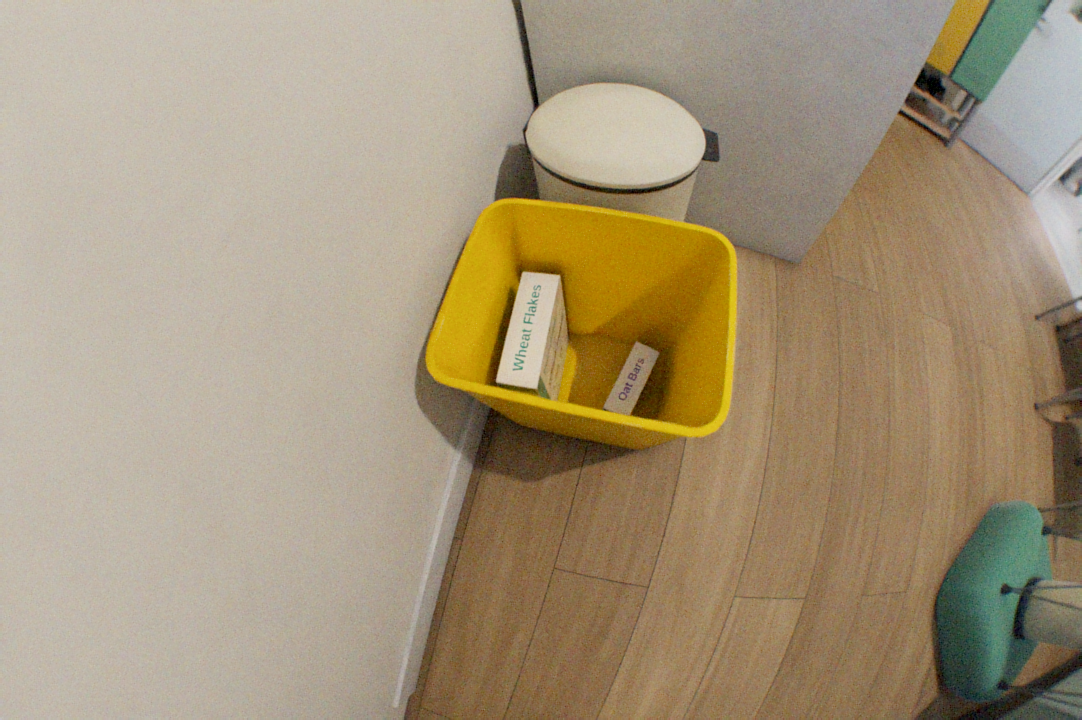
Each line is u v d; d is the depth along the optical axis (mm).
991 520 386
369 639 387
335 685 294
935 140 913
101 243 76
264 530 220
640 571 595
